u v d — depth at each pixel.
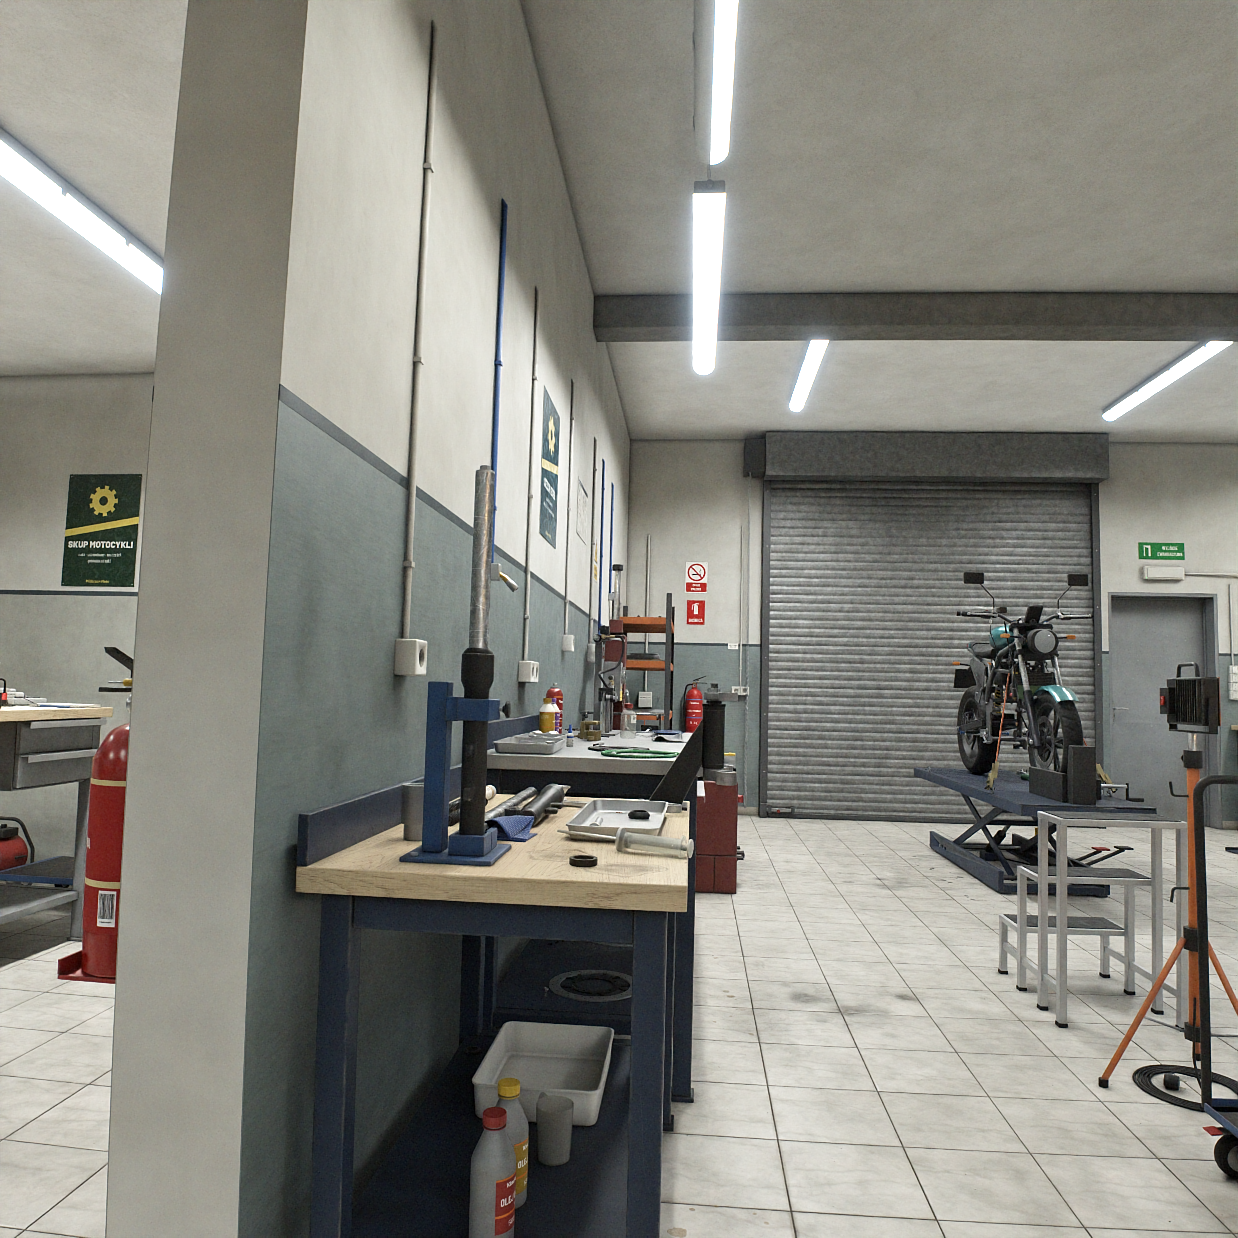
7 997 2.847
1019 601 7.670
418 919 1.352
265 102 1.337
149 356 4.375
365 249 1.615
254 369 1.302
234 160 1.333
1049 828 5.436
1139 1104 2.298
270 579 1.280
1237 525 7.595
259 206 1.323
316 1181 1.326
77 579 4.560
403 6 1.777
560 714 3.341
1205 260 4.483
